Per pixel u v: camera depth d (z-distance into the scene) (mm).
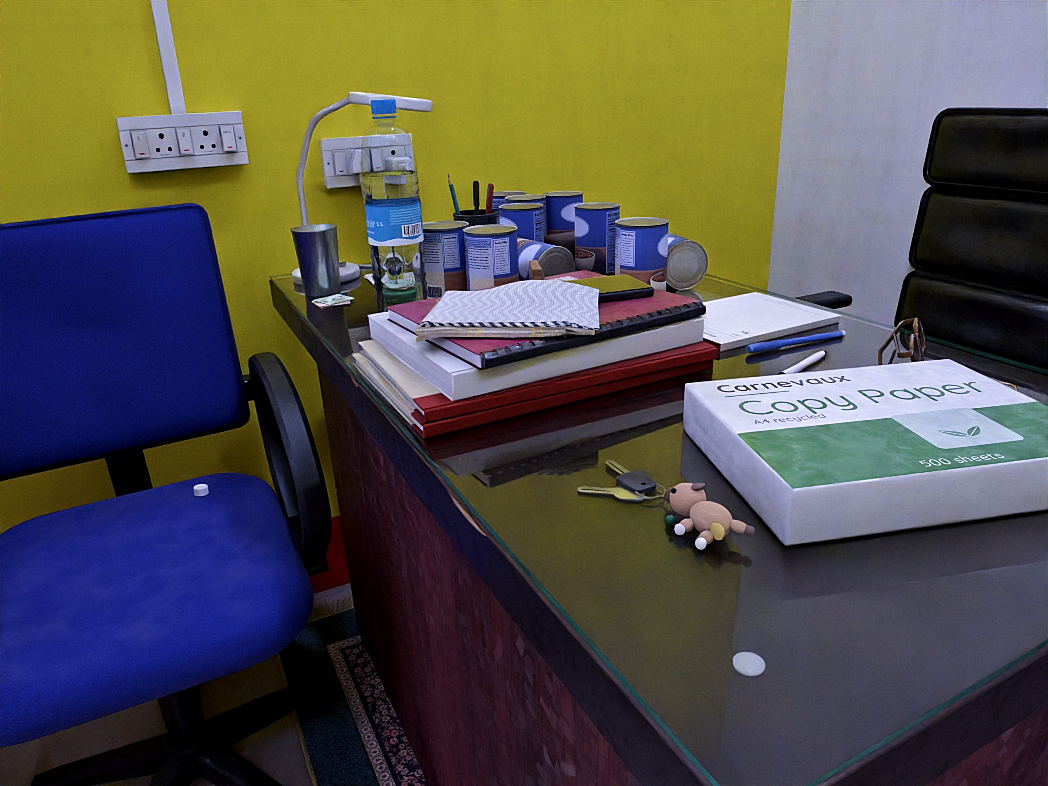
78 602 901
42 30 1115
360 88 1361
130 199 1247
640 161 1692
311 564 1114
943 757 365
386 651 1269
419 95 1415
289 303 1146
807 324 894
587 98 1579
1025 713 400
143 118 1182
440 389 684
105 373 1120
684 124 1714
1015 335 1265
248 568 965
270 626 892
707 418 585
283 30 1270
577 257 1208
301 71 1305
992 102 1375
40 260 1054
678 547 491
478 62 1446
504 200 1360
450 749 976
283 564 981
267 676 1426
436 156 1469
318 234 1106
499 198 1360
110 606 895
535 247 1086
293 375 1481
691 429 623
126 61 1179
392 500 980
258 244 1368
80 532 1054
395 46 1364
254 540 1030
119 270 1102
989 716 376
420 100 1119
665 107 1675
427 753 1128
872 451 498
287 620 910
